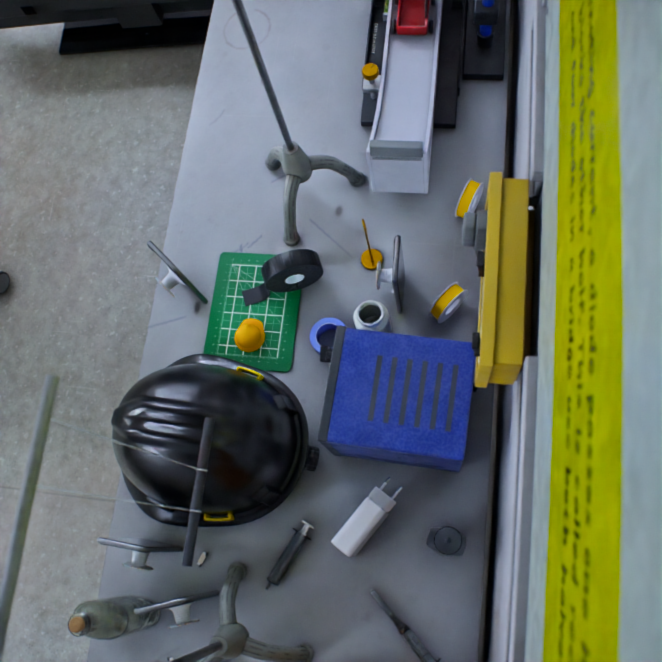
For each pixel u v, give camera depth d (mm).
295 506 957
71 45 2160
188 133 1157
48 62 2180
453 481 940
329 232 1071
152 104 2076
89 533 1722
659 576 230
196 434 812
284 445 882
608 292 343
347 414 835
